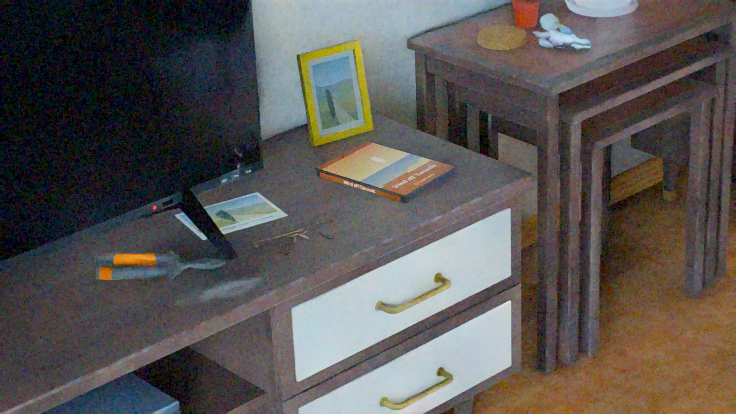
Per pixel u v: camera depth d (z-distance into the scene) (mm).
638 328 3340
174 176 2594
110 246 2634
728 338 3292
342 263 2564
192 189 2627
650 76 3138
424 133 2980
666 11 3257
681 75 3170
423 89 3197
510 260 2862
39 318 2437
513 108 3114
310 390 2626
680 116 3660
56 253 2620
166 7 2487
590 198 3105
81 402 2502
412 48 3170
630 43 3110
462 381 2871
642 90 3101
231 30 2584
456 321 2818
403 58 3253
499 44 3105
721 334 3307
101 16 2414
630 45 3101
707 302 3422
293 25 3036
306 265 2551
